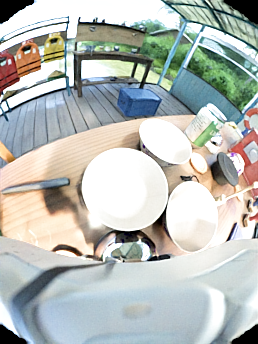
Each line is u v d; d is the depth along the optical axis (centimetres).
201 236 12.8
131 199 15.7
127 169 16.4
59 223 12.7
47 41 49.2
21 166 14.2
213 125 17.6
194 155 23.8
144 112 162.1
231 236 16.3
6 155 27.4
